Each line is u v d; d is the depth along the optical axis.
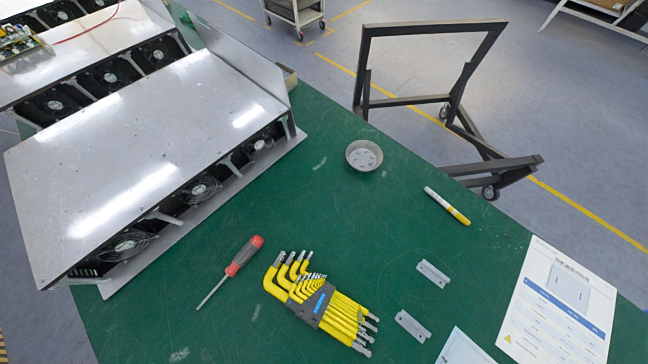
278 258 0.432
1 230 1.272
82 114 0.501
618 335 0.372
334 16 2.602
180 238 0.465
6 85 0.568
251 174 0.544
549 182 1.425
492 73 2.032
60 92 0.604
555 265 0.436
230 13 2.669
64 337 1.001
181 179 0.408
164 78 0.565
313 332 0.386
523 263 0.440
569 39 2.395
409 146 1.582
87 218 0.369
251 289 0.422
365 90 1.320
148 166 0.423
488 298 0.410
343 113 0.663
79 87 0.624
